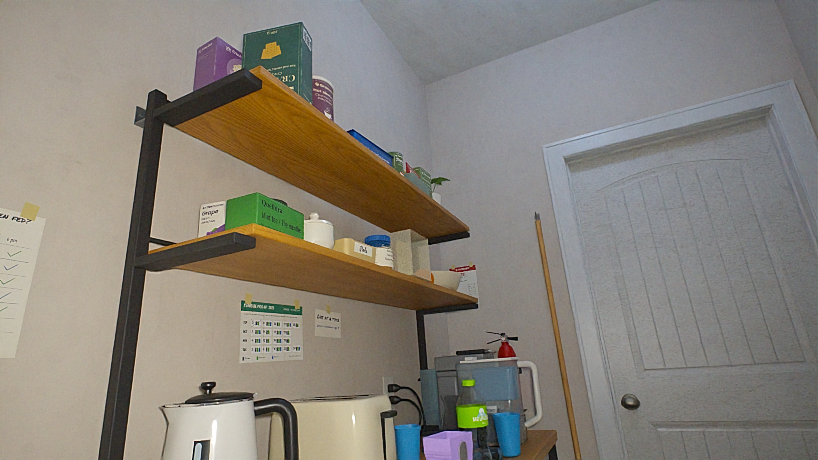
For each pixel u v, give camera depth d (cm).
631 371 180.6
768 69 178.2
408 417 158.7
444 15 205.4
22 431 59.2
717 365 168.7
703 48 191.6
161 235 83.6
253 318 100.4
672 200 190.0
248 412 68.8
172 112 79.0
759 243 172.3
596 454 171.9
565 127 211.0
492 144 226.5
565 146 207.3
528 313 197.1
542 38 225.1
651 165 196.9
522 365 129.8
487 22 211.6
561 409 181.4
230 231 66.5
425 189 144.0
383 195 129.6
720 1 193.3
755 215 175.3
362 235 154.4
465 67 243.1
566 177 203.8
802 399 155.0
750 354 165.0
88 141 74.7
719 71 186.4
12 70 66.5
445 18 207.3
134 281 71.2
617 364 183.5
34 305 63.2
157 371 77.7
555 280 195.4
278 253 76.0
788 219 169.6
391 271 102.8
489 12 205.6
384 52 208.5
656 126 191.1
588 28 218.5
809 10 160.4
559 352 184.0
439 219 155.3
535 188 210.2
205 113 83.1
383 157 116.0
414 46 224.1
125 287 70.8
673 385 173.0
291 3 142.0
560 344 184.8
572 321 187.9
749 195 178.0
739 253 174.4
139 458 72.1
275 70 86.3
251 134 91.5
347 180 117.4
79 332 67.7
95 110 76.8
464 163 231.2
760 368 162.8
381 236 108.3
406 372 164.3
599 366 177.9
